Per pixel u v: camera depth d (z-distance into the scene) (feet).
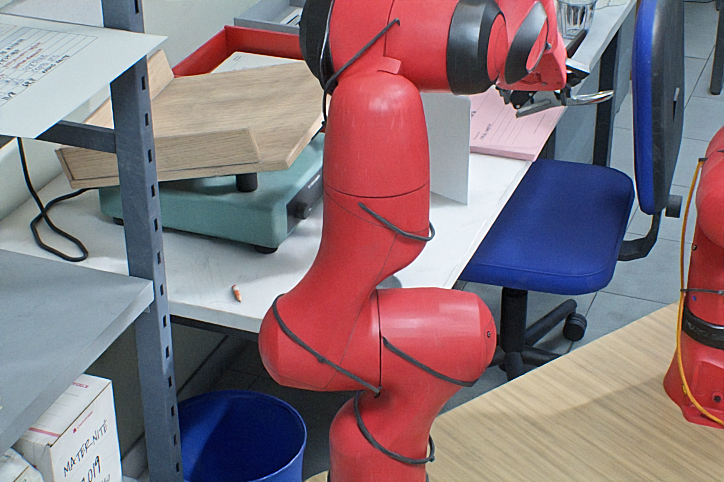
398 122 4.653
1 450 5.344
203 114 7.306
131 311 6.118
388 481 5.259
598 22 9.623
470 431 6.478
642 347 7.049
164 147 6.748
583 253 8.775
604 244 8.899
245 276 6.816
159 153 6.781
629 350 7.027
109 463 6.260
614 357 6.976
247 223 6.914
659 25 7.945
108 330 5.956
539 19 6.046
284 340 4.992
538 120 8.192
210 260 6.948
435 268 6.865
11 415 5.415
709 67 15.112
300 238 7.127
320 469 9.396
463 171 7.337
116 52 5.488
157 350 6.443
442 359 5.008
